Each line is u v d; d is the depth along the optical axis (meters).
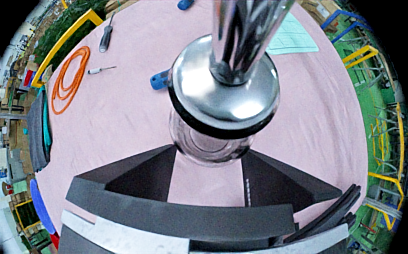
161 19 0.213
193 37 0.213
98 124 0.246
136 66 0.228
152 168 0.071
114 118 0.241
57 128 0.264
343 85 0.180
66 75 0.248
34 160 0.254
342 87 0.182
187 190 0.239
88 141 0.252
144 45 0.223
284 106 0.211
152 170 0.071
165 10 0.209
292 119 0.211
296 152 0.215
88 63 0.238
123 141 0.243
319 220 0.204
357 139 0.187
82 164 0.259
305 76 0.197
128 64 0.229
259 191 0.073
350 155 0.196
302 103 0.205
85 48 0.228
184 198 0.241
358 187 0.167
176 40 0.217
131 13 0.215
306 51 0.186
